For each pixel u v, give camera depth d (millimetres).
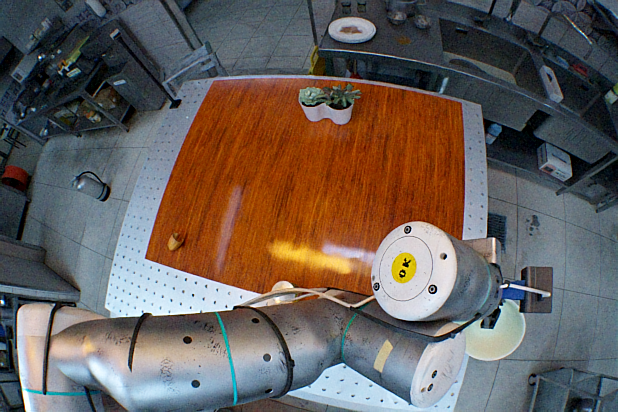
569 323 1404
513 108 1092
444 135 936
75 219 2227
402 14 1065
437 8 1090
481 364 1481
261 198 967
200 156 1051
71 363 141
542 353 1404
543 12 723
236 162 1017
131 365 158
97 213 2173
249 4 2668
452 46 1270
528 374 1389
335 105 920
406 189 907
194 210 995
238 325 233
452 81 1109
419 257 226
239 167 1009
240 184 992
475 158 901
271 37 2375
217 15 2706
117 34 615
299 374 241
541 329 1449
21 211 2364
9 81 1470
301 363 241
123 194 2157
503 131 1612
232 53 2391
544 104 892
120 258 1004
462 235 847
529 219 1641
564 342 1379
